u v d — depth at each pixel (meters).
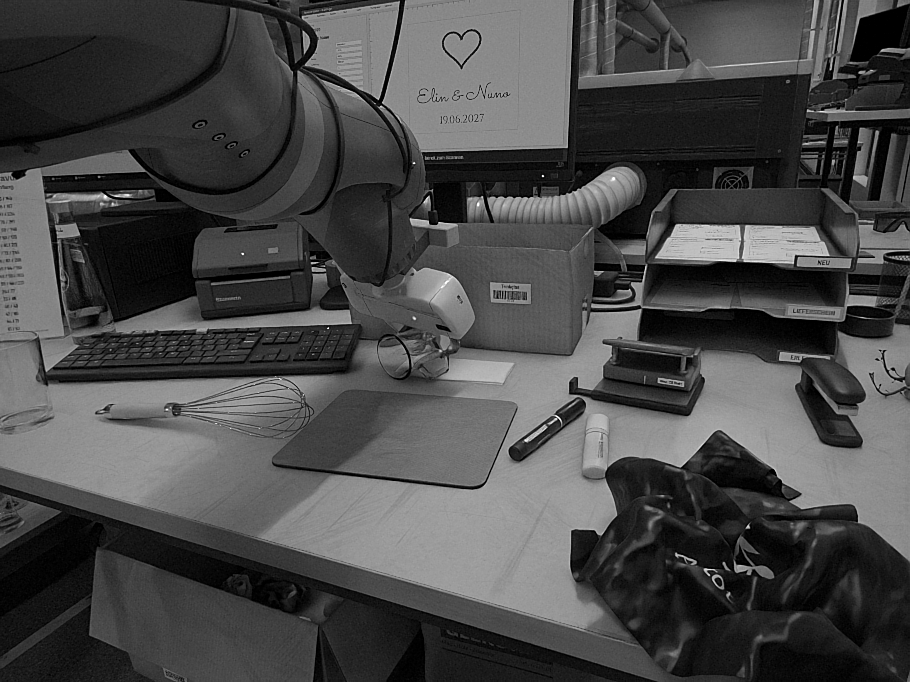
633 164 1.621
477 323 0.924
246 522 0.549
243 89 0.328
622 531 0.445
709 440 0.540
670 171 1.592
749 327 0.959
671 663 0.387
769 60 14.524
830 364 0.679
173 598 1.231
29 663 1.480
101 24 0.250
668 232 1.052
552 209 1.486
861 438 0.618
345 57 1.147
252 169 0.419
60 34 0.246
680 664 0.384
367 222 0.662
